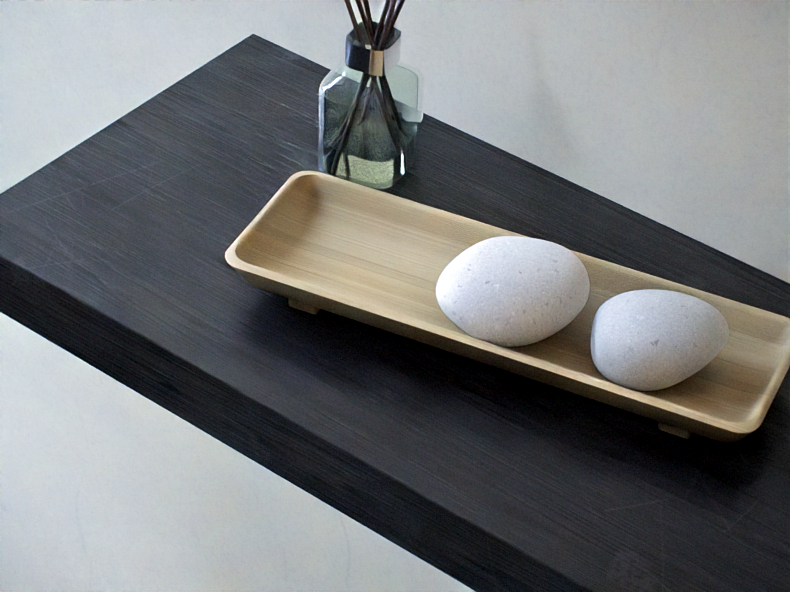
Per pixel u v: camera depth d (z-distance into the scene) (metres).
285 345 1.167
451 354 1.165
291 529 1.678
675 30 1.185
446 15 1.291
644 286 1.173
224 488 1.710
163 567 1.833
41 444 1.860
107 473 1.814
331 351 1.164
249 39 1.403
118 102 1.543
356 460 1.102
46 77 1.584
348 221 1.227
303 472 1.137
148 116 1.332
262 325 1.179
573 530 1.065
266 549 1.715
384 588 1.637
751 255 1.232
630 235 1.253
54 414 1.820
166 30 1.467
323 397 1.135
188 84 1.360
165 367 1.171
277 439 1.137
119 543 1.860
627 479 1.094
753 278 1.225
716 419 1.084
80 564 1.923
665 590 1.035
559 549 1.054
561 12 1.232
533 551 1.053
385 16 1.234
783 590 1.038
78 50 1.542
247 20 1.409
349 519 1.621
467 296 1.131
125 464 1.788
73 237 1.235
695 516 1.075
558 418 1.128
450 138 1.323
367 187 1.228
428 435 1.115
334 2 1.348
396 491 1.093
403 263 1.202
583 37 1.231
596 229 1.256
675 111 1.214
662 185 1.249
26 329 1.780
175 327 1.176
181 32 1.458
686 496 1.086
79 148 1.303
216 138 1.316
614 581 1.039
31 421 1.851
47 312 1.220
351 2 1.338
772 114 1.172
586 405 1.137
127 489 1.806
